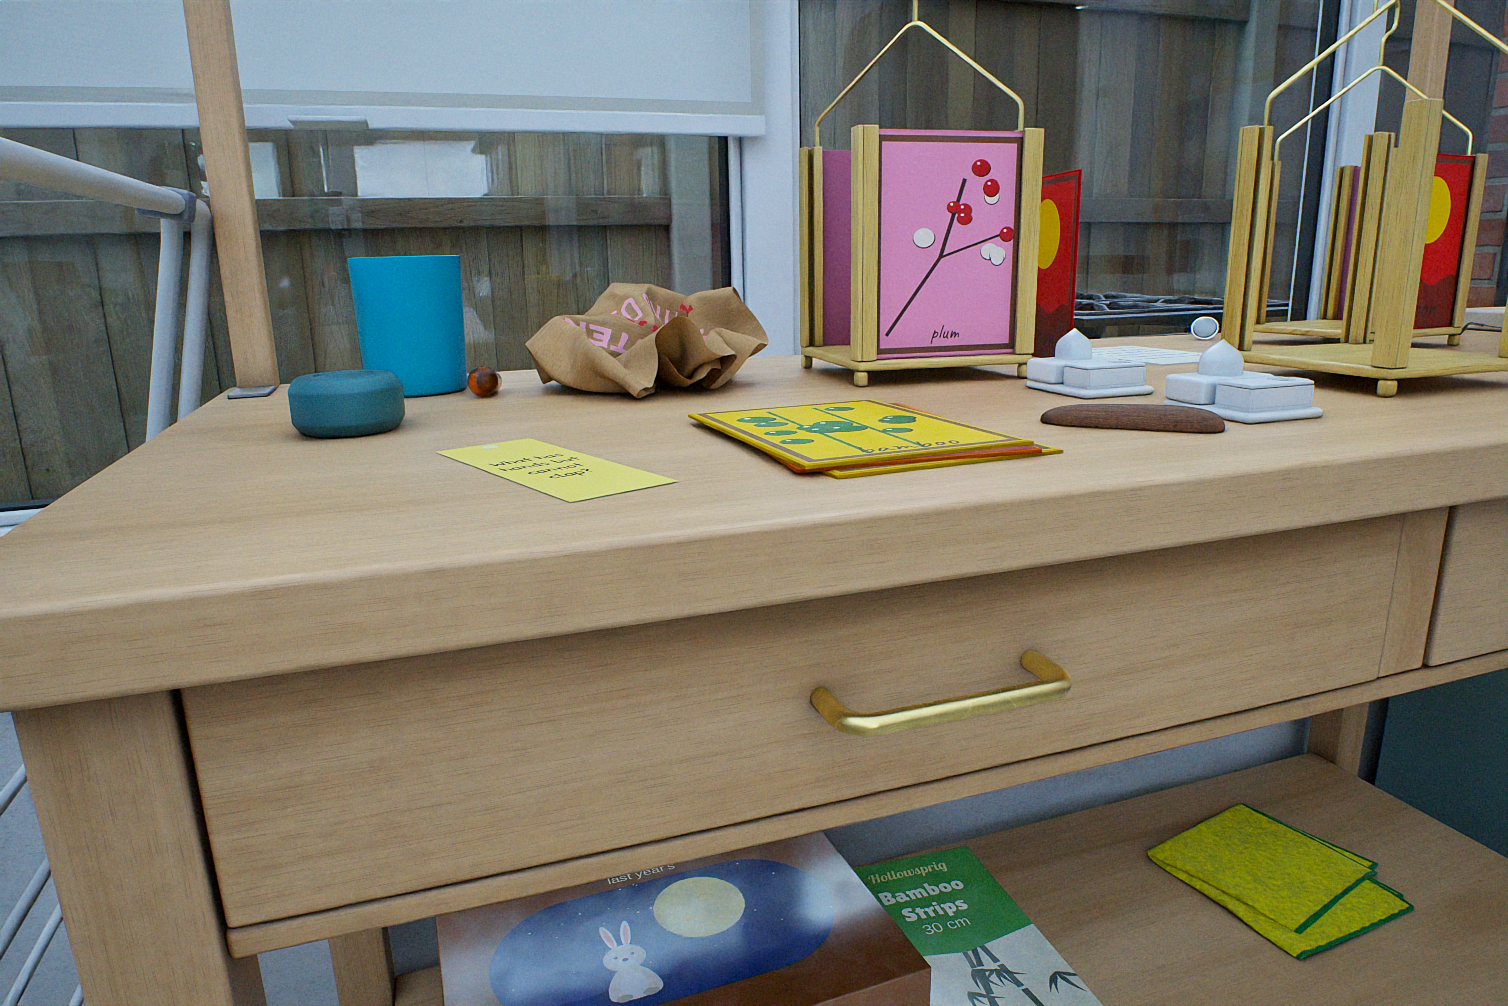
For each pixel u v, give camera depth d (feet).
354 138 6.991
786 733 1.374
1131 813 3.999
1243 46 9.278
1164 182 9.424
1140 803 4.070
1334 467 1.473
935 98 8.422
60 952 2.942
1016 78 8.654
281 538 1.143
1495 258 6.846
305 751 1.151
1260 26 9.148
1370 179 2.476
